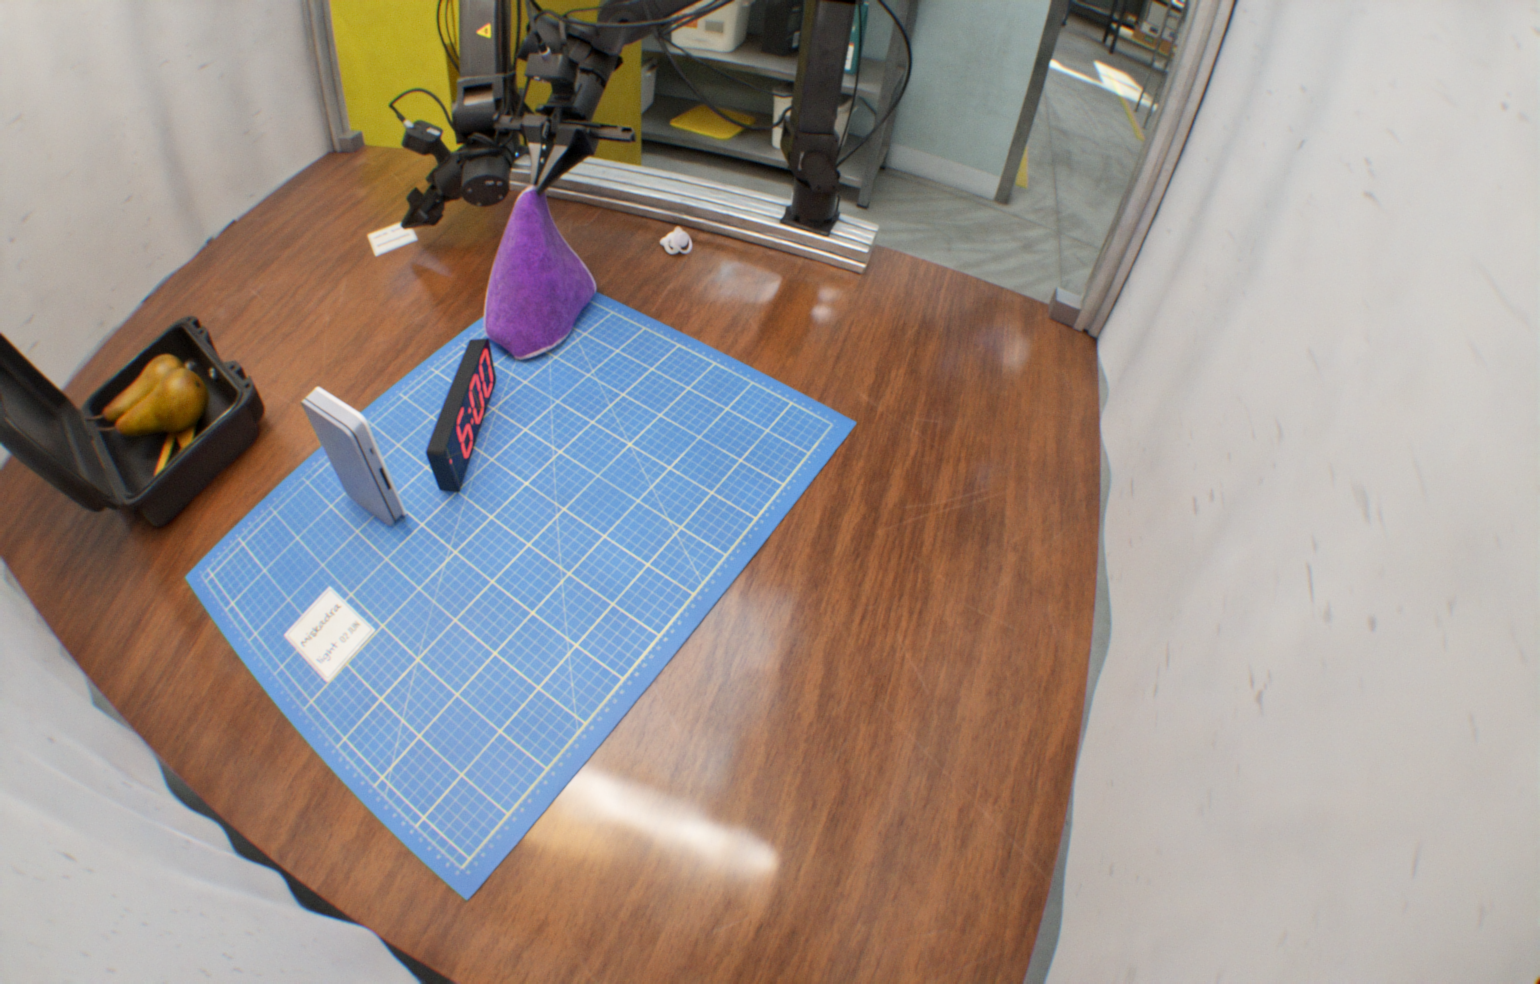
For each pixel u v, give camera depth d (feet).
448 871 1.476
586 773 1.697
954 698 1.893
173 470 1.895
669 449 2.364
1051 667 1.963
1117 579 2.098
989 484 2.388
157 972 0.439
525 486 2.228
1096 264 2.814
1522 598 0.416
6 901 0.259
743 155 8.505
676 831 1.623
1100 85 14.905
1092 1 22.481
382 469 1.921
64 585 1.753
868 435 2.481
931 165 9.104
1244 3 1.539
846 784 1.727
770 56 7.748
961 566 2.172
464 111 2.402
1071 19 21.620
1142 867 1.222
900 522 2.260
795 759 1.765
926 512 2.293
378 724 1.694
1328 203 1.104
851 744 1.798
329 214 3.246
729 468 2.333
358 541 2.043
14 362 1.589
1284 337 1.322
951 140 8.690
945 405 2.609
